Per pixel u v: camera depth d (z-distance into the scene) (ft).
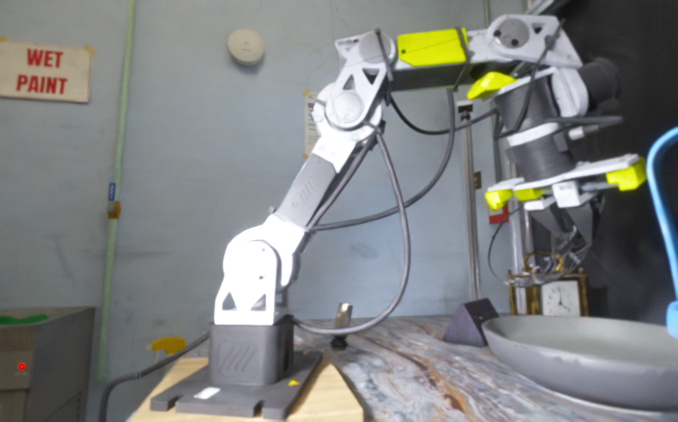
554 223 1.387
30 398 2.554
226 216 4.052
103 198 3.765
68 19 3.923
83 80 3.872
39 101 3.741
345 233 4.376
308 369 1.278
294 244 1.193
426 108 4.915
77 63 3.880
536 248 3.127
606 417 1.050
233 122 4.221
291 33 4.566
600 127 1.147
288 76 4.474
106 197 3.773
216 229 4.006
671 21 2.097
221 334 1.165
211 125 4.152
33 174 3.636
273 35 4.500
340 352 1.772
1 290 3.435
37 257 3.545
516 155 1.345
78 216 3.684
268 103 4.361
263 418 0.947
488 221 4.289
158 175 3.932
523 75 1.306
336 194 1.180
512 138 1.315
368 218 1.229
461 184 4.862
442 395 1.219
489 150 4.312
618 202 2.369
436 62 1.261
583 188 1.240
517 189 1.377
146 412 0.990
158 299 3.763
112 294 3.663
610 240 2.425
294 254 1.262
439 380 1.367
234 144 4.188
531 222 3.093
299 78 4.507
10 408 2.506
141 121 3.966
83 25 3.953
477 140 4.548
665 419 1.036
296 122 4.417
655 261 2.163
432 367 1.529
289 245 1.195
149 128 3.977
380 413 1.079
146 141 3.950
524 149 1.291
